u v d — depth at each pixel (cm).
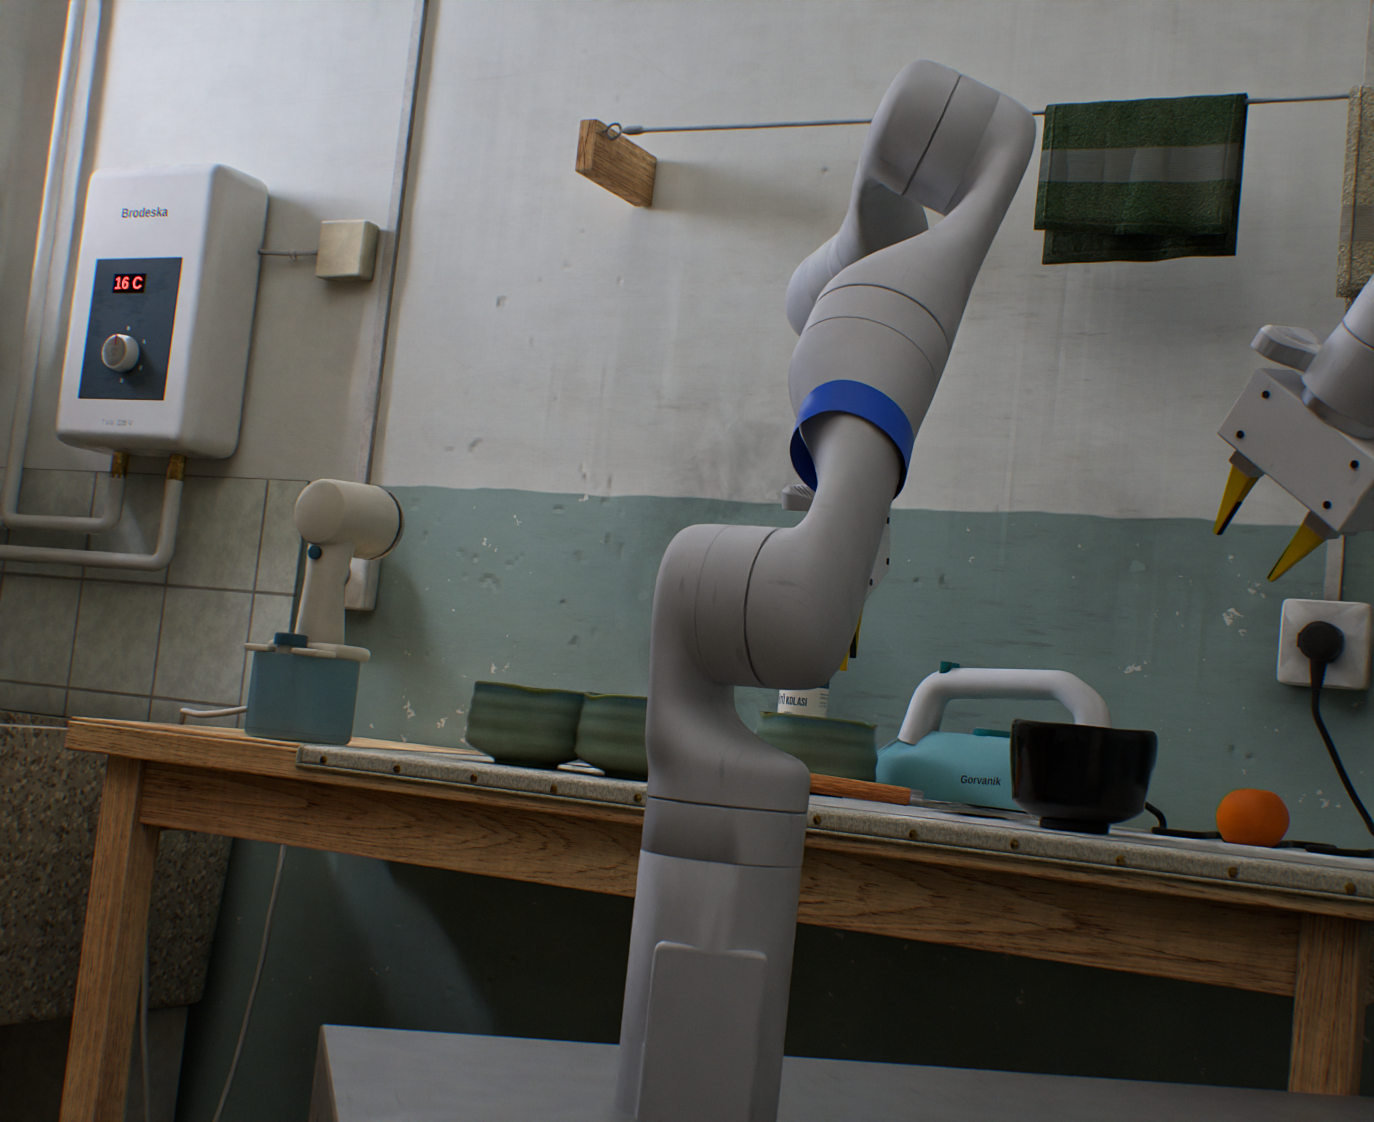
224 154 267.9
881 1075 128.3
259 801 193.1
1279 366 200.0
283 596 252.7
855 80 225.9
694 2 237.1
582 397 237.2
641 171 233.2
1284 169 202.4
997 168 130.7
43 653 270.1
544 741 185.5
